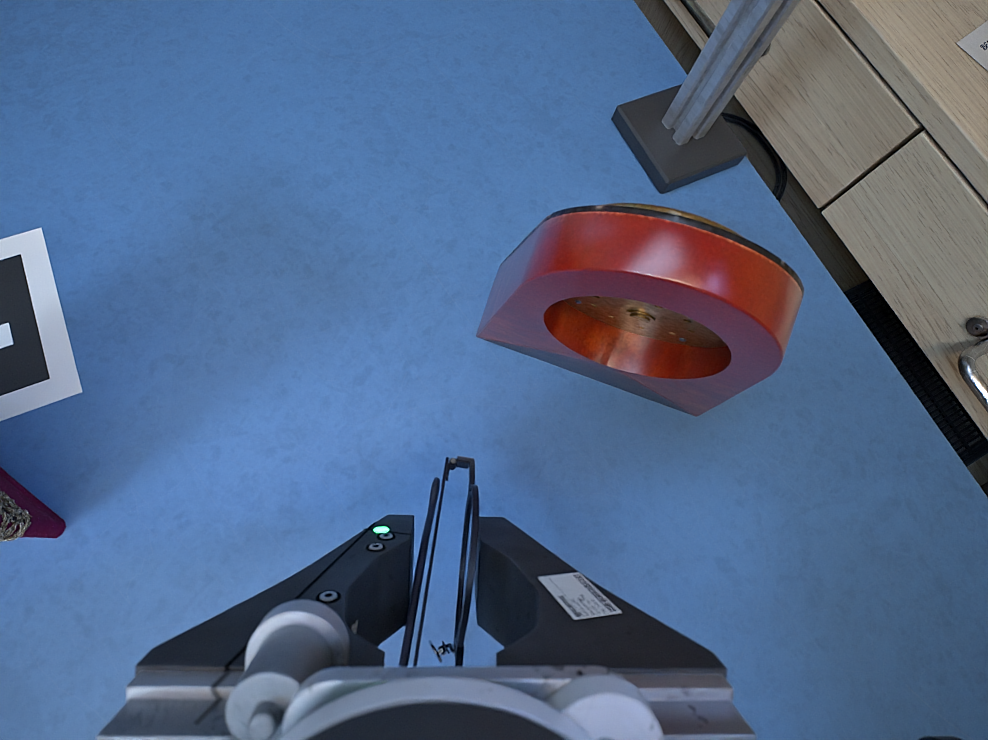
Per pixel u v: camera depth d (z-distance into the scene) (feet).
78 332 0.803
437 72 1.029
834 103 1.264
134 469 0.752
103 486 0.741
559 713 0.215
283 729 0.226
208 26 1.007
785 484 0.845
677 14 1.576
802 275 0.971
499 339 0.837
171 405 0.784
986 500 0.872
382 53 1.030
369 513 0.767
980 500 0.871
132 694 0.272
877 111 1.184
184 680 0.279
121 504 0.736
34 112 0.912
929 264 1.216
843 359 0.926
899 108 1.142
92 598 0.698
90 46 0.965
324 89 0.989
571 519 0.793
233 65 0.985
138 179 0.893
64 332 0.800
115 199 0.877
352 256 0.889
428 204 0.936
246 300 0.846
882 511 0.847
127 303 0.825
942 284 1.207
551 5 1.116
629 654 0.315
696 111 0.911
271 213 0.898
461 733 0.183
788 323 0.541
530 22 1.095
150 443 0.765
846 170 1.304
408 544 0.481
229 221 0.886
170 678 0.280
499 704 0.202
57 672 0.668
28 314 0.803
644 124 0.992
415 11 1.072
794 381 0.903
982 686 0.780
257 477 0.766
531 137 1.004
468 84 1.028
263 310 0.844
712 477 0.836
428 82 1.019
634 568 0.781
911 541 0.837
